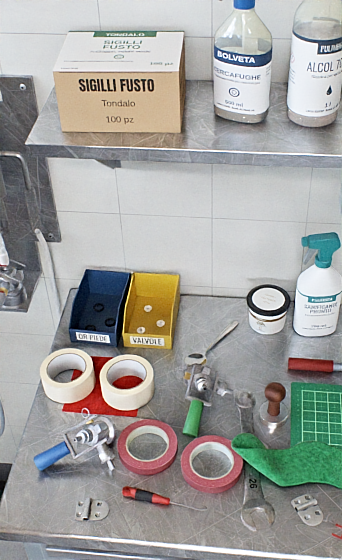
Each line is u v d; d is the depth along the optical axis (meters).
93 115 1.217
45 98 1.432
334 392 1.501
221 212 1.569
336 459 1.377
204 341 1.619
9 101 1.432
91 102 1.201
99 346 1.618
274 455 1.379
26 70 1.396
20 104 1.434
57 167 1.539
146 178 1.532
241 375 1.545
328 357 1.575
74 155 1.224
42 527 1.302
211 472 1.375
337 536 1.271
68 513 1.321
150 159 1.212
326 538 1.271
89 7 1.299
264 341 1.614
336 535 1.272
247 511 1.302
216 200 1.550
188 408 1.486
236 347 1.604
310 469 1.363
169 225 1.609
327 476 1.351
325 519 1.298
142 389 1.461
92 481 1.368
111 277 1.695
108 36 1.256
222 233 1.607
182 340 1.624
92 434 1.375
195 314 1.682
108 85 1.179
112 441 1.414
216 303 1.706
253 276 1.681
